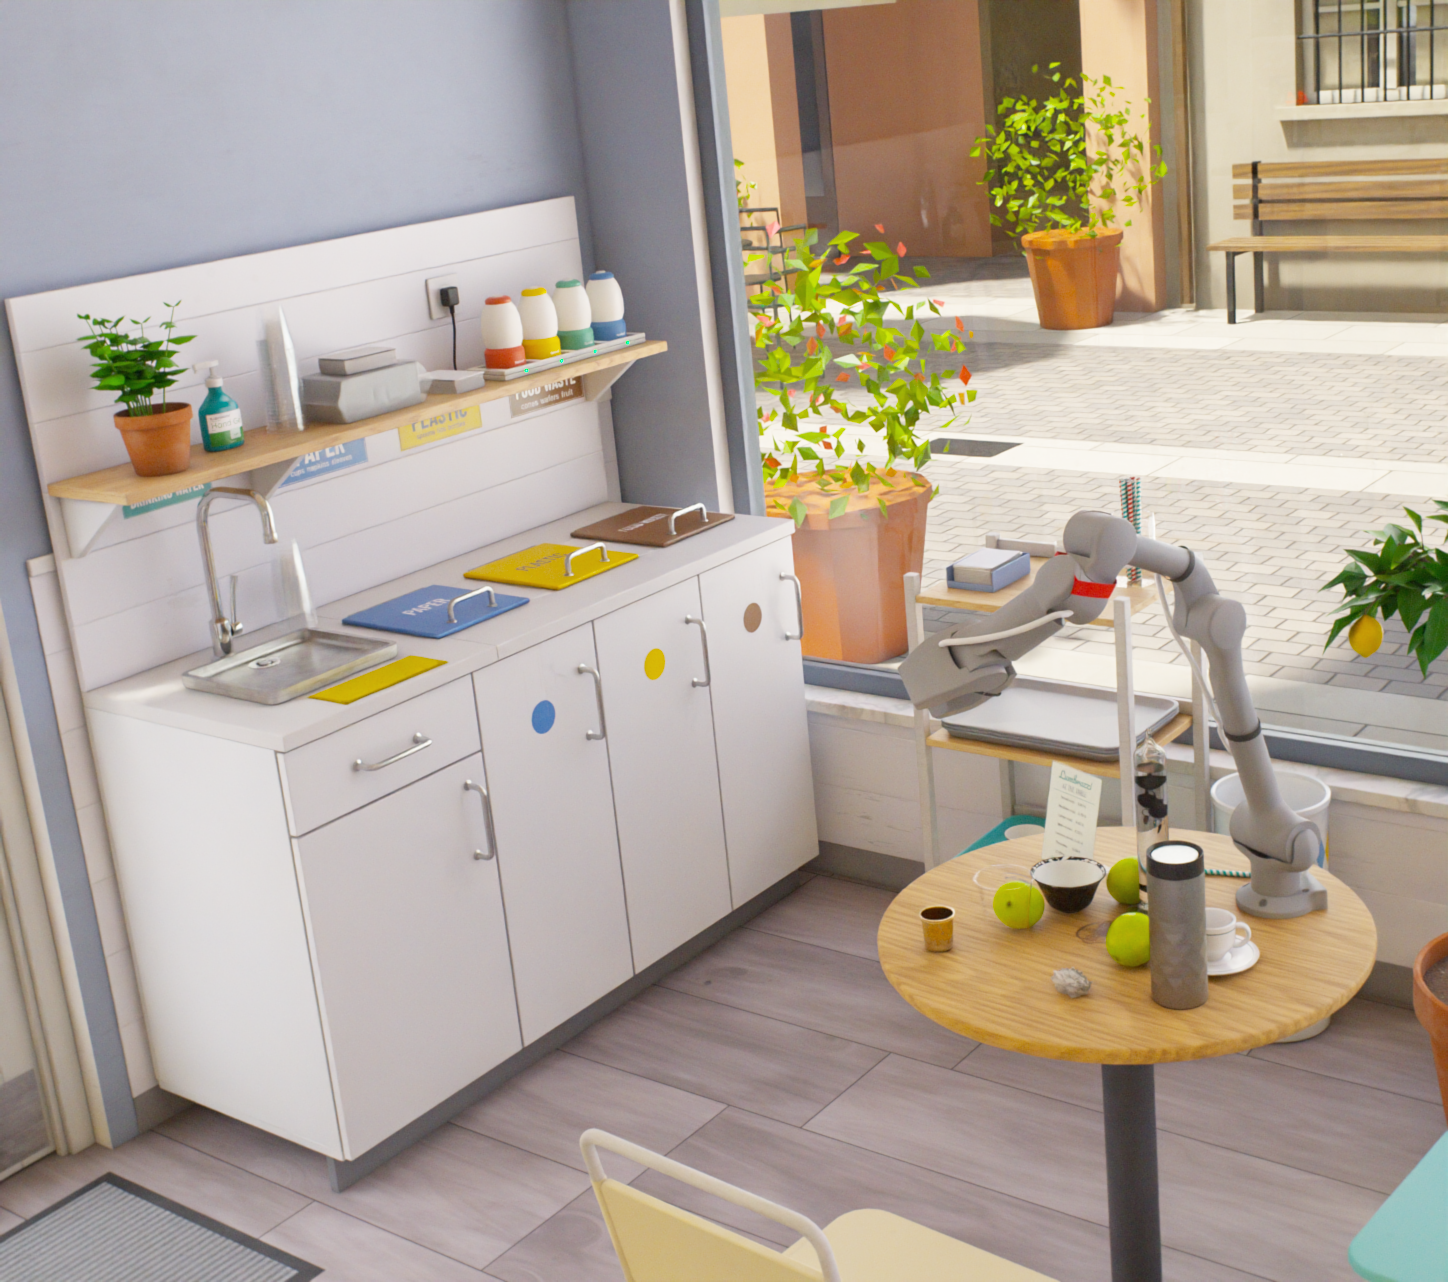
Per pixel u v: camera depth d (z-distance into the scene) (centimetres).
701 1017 402.6
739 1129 360.9
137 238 358.4
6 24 333.9
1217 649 249.2
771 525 428.2
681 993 413.3
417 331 410.0
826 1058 382.7
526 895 375.1
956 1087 368.5
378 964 346.0
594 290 431.5
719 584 414.1
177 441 341.3
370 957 344.3
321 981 335.8
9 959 360.8
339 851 336.2
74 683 355.9
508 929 372.1
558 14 439.9
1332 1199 325.2
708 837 419.3
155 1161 367.4
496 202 430.0
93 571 353.1
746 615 422.6
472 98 421.4
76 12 344.2
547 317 415.8
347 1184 353.2
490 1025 370.5
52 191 343.7
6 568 343.5
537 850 376.4
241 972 349.1
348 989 340.9
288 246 385.9
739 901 430.5
